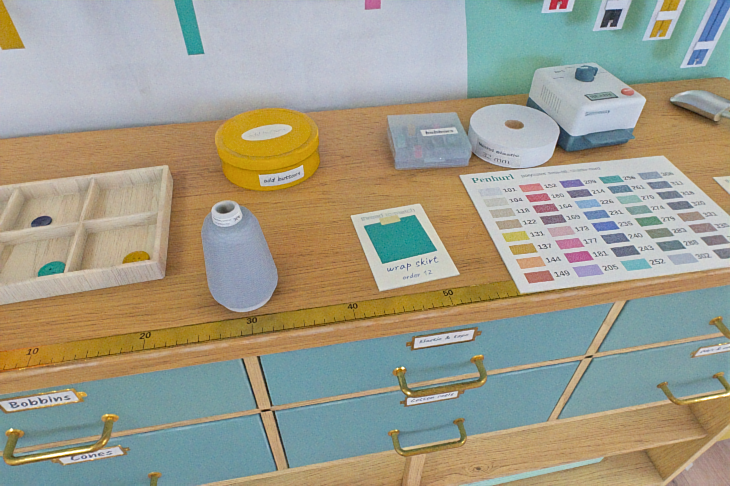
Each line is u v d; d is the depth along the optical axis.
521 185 0.626
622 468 1.149
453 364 0.576
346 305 0.483
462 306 0.484
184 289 0.499
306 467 0.708
